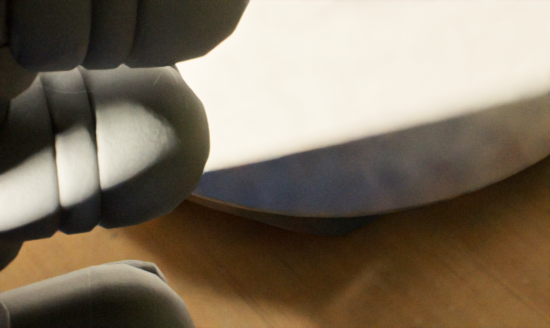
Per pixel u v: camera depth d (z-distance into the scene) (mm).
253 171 257
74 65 141
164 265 284
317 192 259
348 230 272
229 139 255
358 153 256
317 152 256
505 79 253
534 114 256
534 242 257
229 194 258
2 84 139
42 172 153
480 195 267
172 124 157
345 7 248
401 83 253
